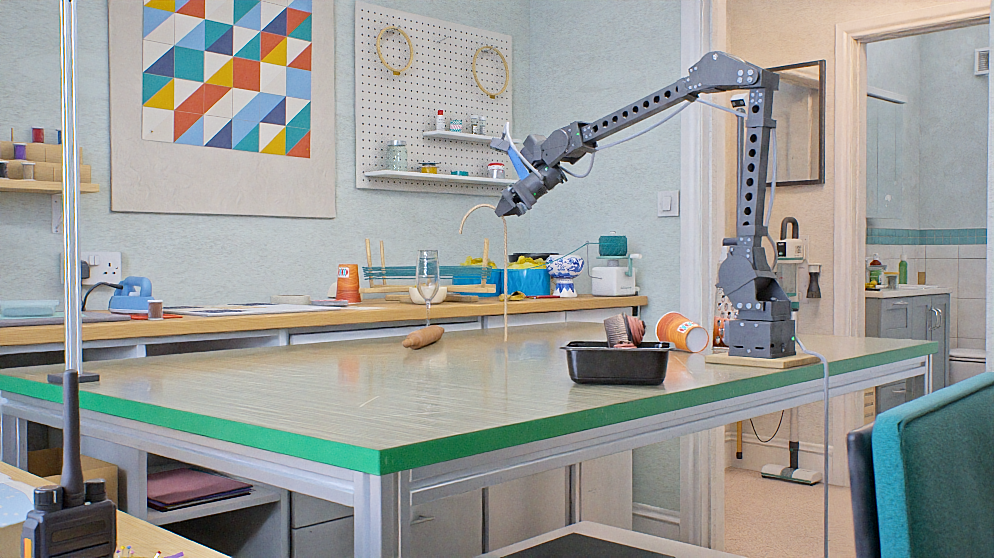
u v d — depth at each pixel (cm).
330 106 306.6
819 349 206.4
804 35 447.1
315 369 172.6
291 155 296.5
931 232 632.4
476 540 281.3
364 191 318.4
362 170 315.3
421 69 332.3
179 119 270.7
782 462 457.1
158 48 266.1
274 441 113.2
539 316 298.6
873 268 563.6
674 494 330.0
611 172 346.2
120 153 259.2
